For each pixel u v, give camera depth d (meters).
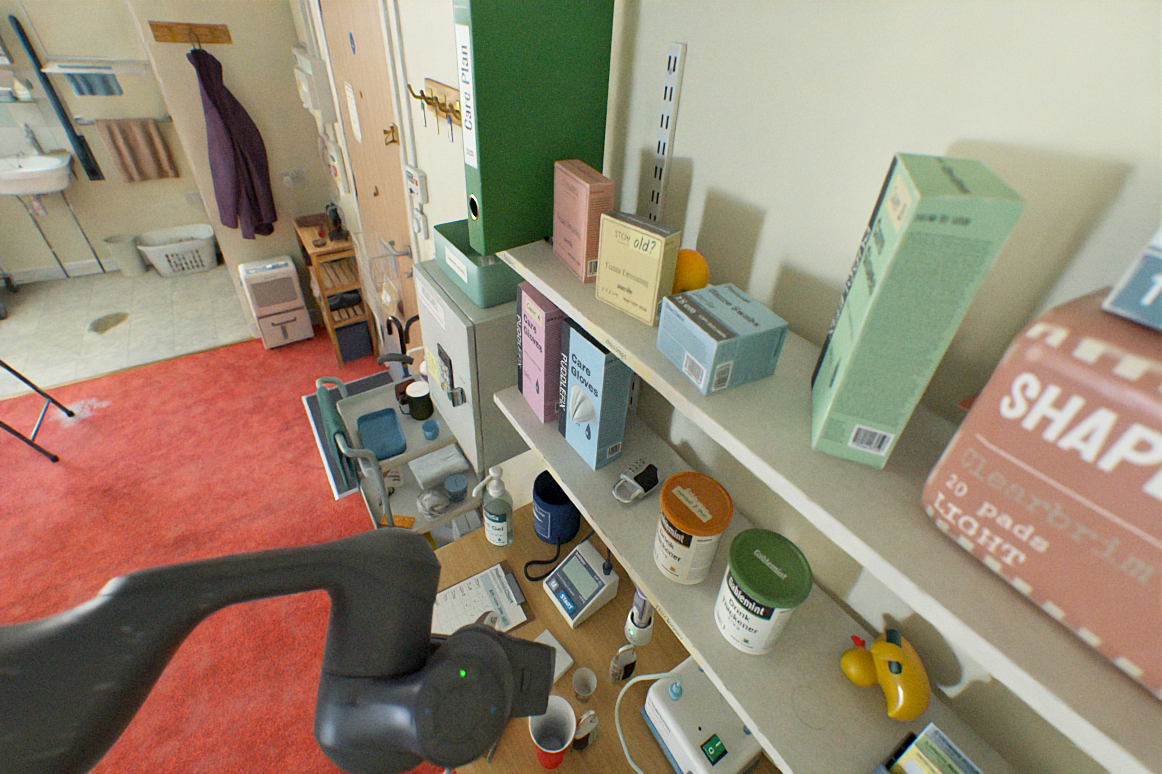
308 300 3.588
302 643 1.907
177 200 4.212
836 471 0.449
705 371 0.516
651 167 0.786
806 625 0.667
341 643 0.427
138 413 2.863
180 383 3.084
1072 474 0.309
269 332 3.302
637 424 0.967
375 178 2.269
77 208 3.920
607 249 0.636
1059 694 0.312
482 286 1.002
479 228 0.761
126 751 1.641
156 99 3.873
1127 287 0.295
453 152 1.434
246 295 3.348
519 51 0.668
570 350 0.820
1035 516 0.331
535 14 0.660
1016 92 0.417
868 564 0.390
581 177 0.667
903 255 0.362
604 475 0.862
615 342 0.604
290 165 3.144
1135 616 0.302
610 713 0.939
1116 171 0.385
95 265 4.115
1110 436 0.291
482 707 0.396
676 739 0.833
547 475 1.236
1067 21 0.387
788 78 0.567
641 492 0.817
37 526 2.276
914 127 0.479
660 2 0.687
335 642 0.430
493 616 0.710
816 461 0.458
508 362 1.082
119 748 1.647
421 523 1.766
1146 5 0.357
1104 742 0.297
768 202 0.630
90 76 3.452
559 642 1.039
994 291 0.462
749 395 0.530
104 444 2.670
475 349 1.024
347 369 3.256
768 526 0.783
